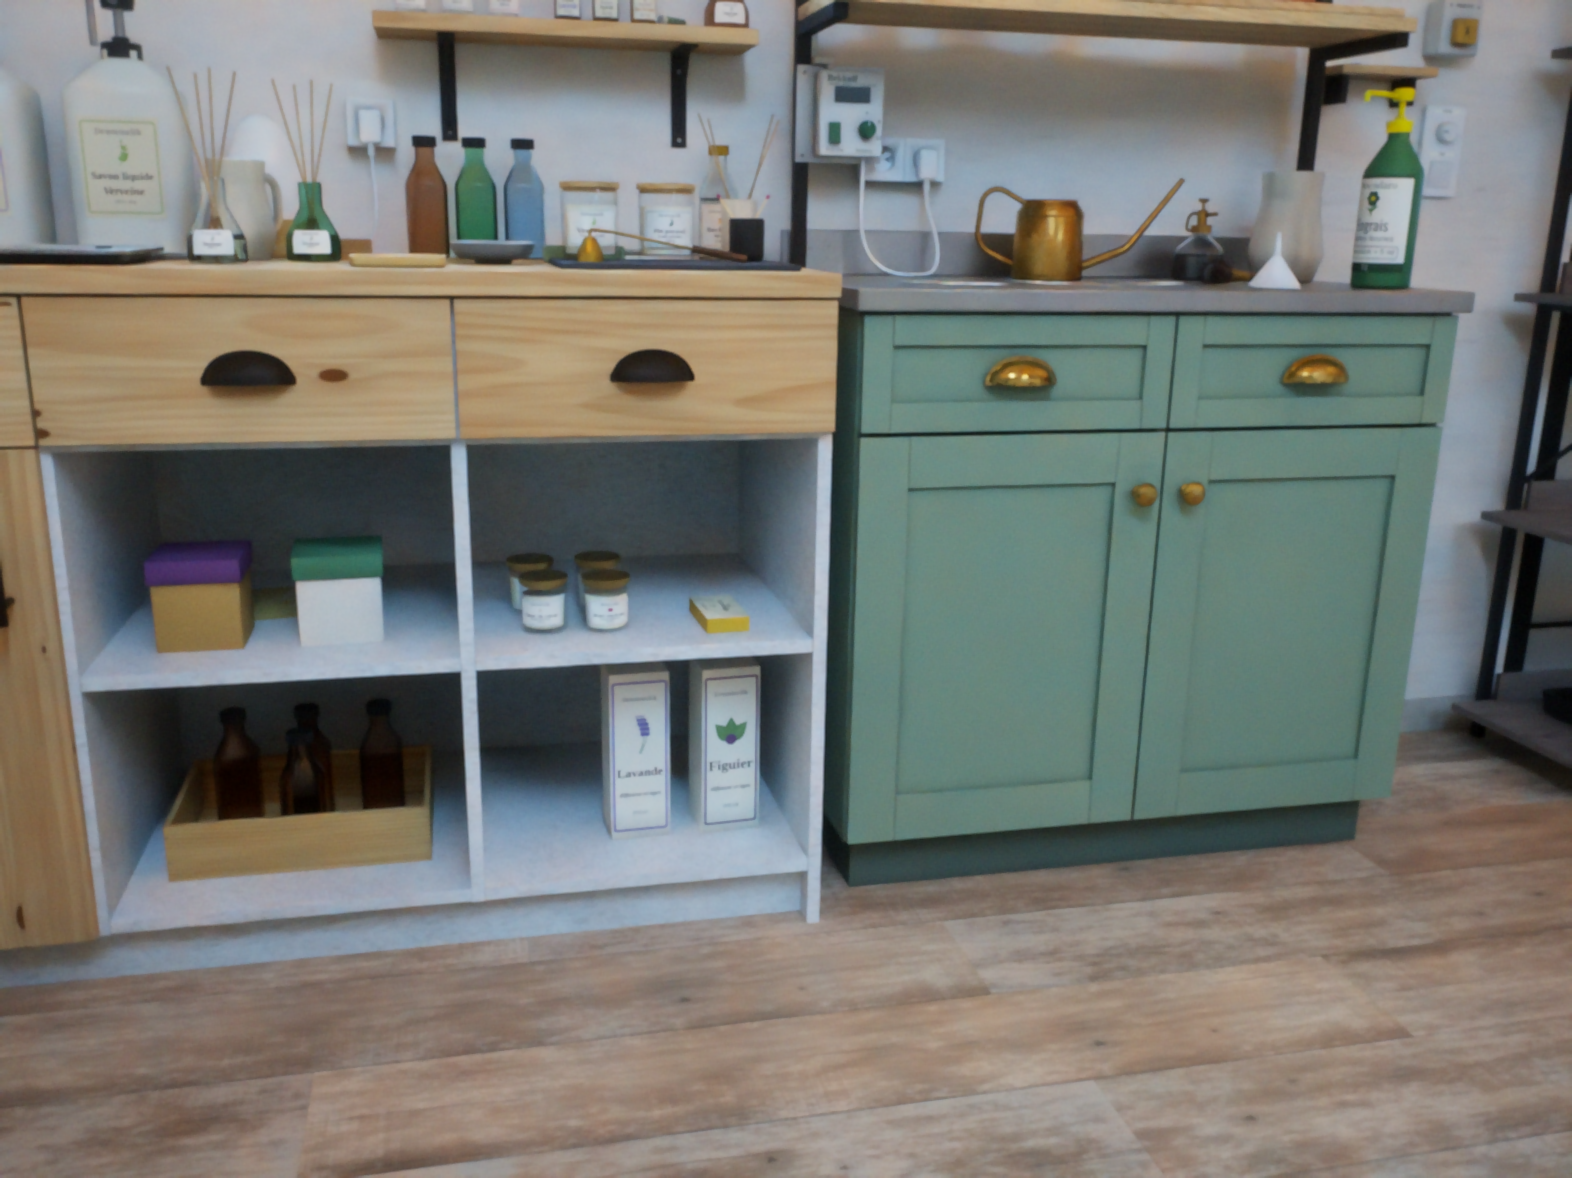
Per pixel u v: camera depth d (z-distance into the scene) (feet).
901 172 7.155
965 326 5.953
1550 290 8.130
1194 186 7.666
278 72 6.485
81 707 5.377
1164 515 6.408
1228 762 6.876
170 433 5.131
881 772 6.418
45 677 5.254
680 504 7.440
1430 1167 4.774
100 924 5.614
